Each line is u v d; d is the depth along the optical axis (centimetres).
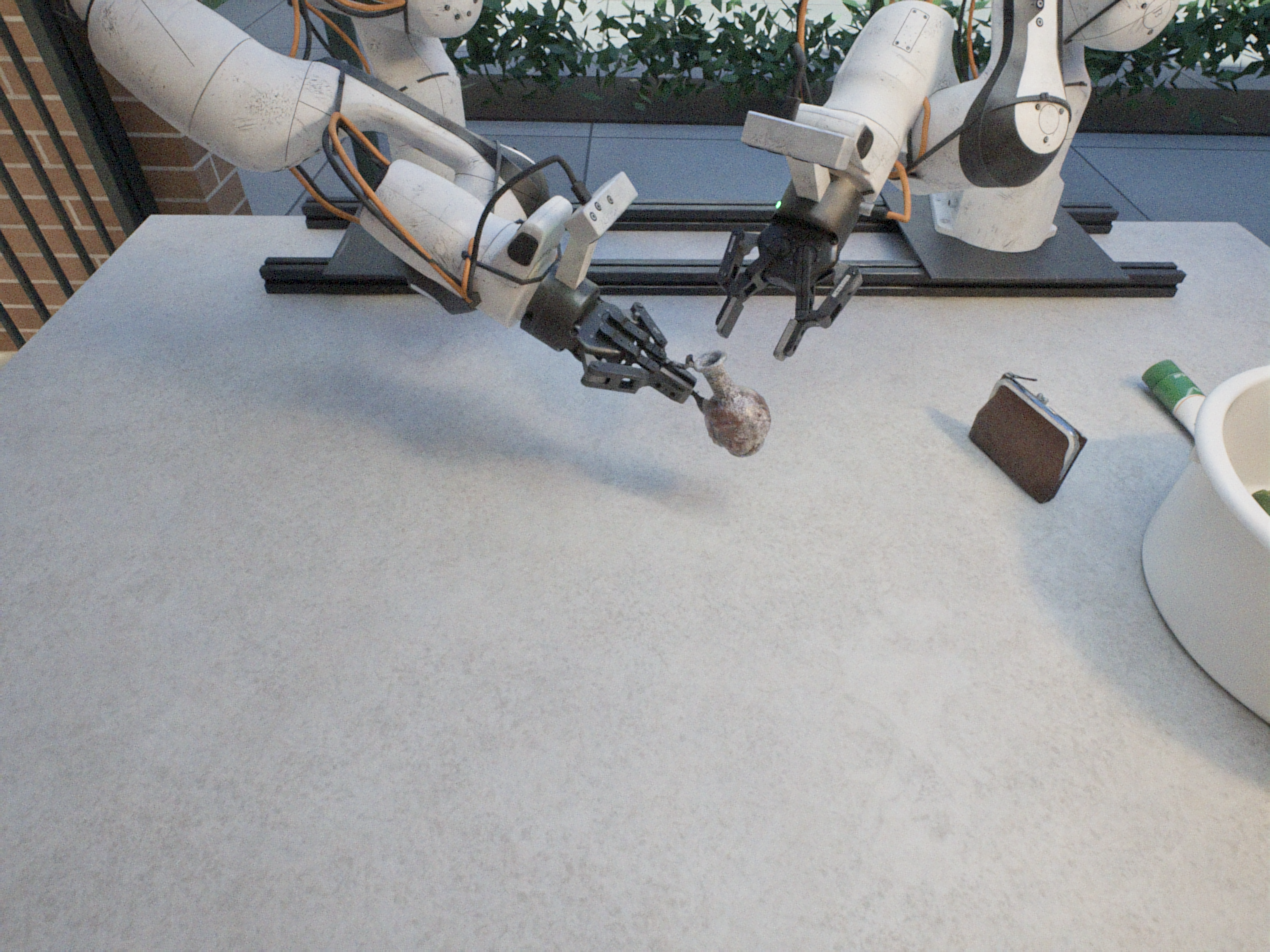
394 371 99.4
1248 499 61.2
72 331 104.9
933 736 63.9
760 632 71.1
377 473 85.6
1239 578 63.1
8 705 64.6
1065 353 104.8
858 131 64.9
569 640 70.1
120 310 108.9
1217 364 103.5
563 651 69.3
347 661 68.2
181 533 78.7
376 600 73.0
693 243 126.2
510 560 76.8
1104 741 63.8
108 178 190.6
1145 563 75.8
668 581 75.2
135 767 60.9
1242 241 129.8
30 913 53.3
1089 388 99.1
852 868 56.2
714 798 59.8
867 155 68.4
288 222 129.4
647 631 71.0
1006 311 112.4
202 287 113.8
